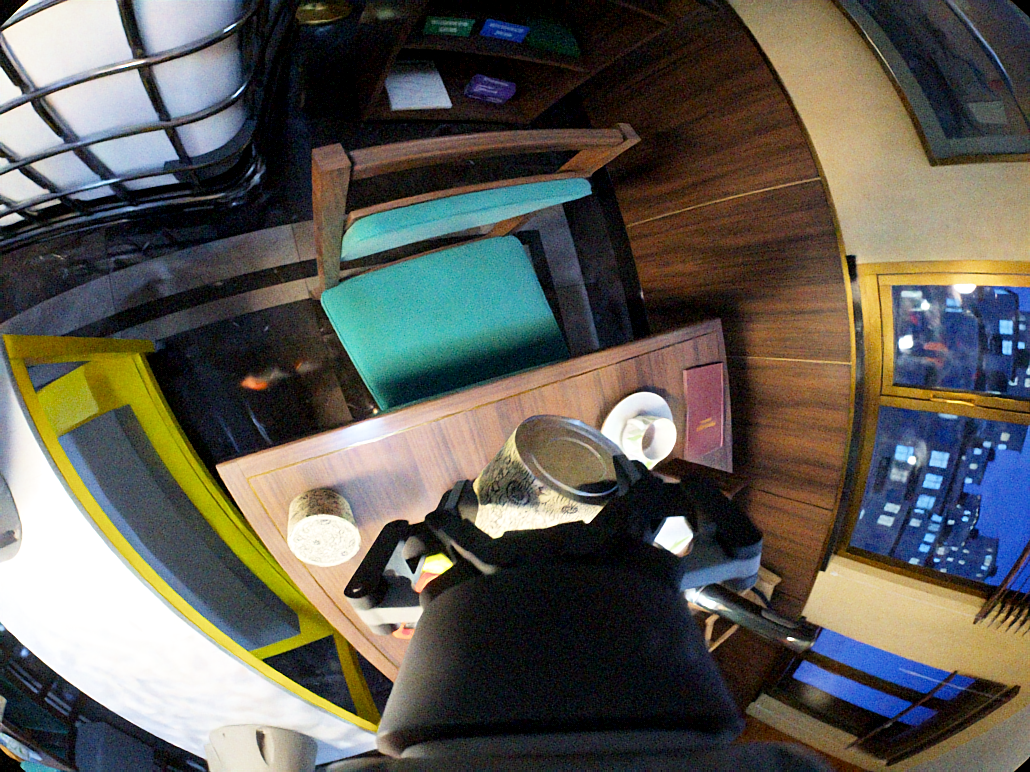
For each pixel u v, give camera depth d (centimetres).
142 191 61.6
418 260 70.3
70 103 16.0
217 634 38.4
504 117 111.1
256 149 71.5
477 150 32.8
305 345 102.4
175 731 26.5
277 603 80.1
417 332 71.3
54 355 31.3
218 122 46.4
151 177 53.0
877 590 88.9
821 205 76.8
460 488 18.9
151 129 33.9
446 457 48.5
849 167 64.5
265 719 37.6
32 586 18.9
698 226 114.8
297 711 41.1
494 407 51.0
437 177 113.0
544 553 11.9
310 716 42.3
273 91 70.2
